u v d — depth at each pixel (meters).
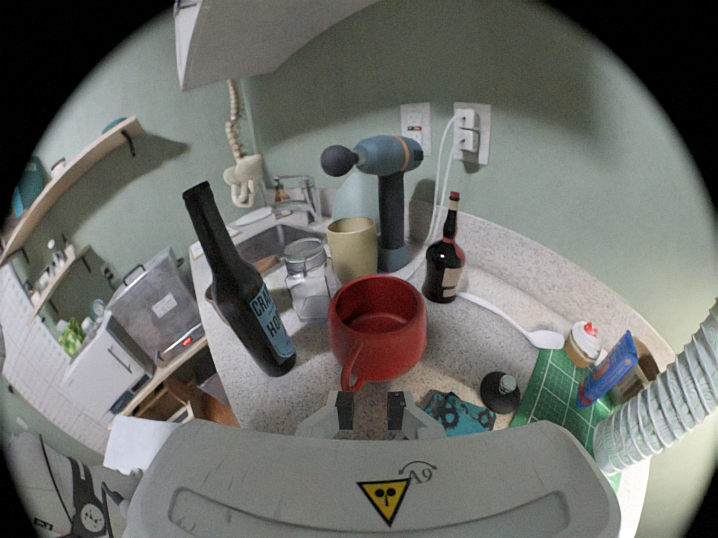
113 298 0.430
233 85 0.348
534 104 0.111
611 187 0.100
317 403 0.233
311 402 0.234
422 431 0.091
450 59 0.128
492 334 0.272
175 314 0.651
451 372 0.242
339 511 0.051
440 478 0.060
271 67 0.282
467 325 0.288
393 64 0.188
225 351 0.298
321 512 0.051
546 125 0.124
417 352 0.215
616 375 0.117
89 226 0.297
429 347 0.269
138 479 0.161
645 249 0.092
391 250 0.366
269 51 0.187
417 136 0.289
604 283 0.187
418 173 0.357
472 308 0.309
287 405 0.233
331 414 0.109
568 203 0.179
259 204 0.951
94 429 0.551
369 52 0.180
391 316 0.302
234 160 0.705
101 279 0.462
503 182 0.248
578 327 0.207
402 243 0.369
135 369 0.573
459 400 0.200
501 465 0.060
